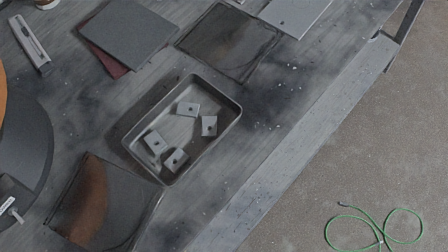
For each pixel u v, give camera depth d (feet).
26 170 1.574
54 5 2.168
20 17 2.118
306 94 1.918
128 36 2.001
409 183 4.729
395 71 5.405
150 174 1.752
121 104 1.900
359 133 5.010
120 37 2.000
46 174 1.690
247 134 1.831
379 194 4.676
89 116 1.875
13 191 1.454
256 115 1.871
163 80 1.955
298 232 4.498
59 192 1.715
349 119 5.092
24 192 1.519
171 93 1.845
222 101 1.877
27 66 2.007
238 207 3.889
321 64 1.991
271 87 1.935
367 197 4.662
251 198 3.927
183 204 1.695
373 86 5.300
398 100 5.211
